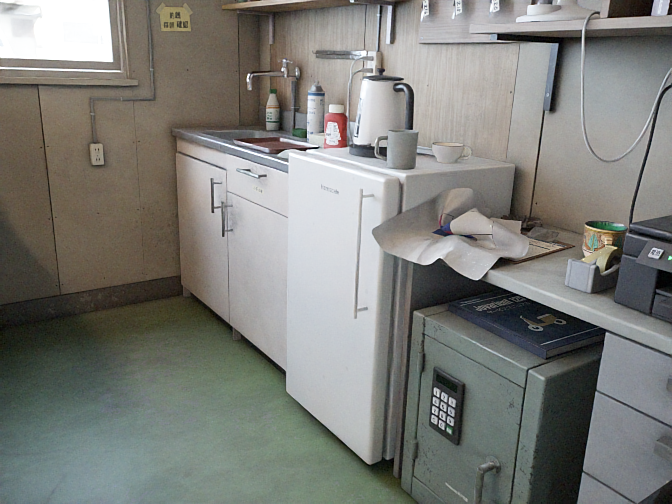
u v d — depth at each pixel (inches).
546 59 64.26
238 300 94.82
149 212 110.72
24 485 65.76
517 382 51.09
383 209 59.31
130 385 85.70
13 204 98.25
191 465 69.47
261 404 81.98
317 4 89.42
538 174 67.11
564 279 49.71
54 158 99.77
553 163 65.37
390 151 62.48
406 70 82.20
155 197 110.61
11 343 96.95
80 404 80.81
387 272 61.57
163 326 104.51
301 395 78.35
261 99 116.26
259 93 116.43
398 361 65.85
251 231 87.66
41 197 100.22
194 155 103.21
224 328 104.47
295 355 78.20
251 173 81.53
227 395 83.89
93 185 104.17
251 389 85.59
